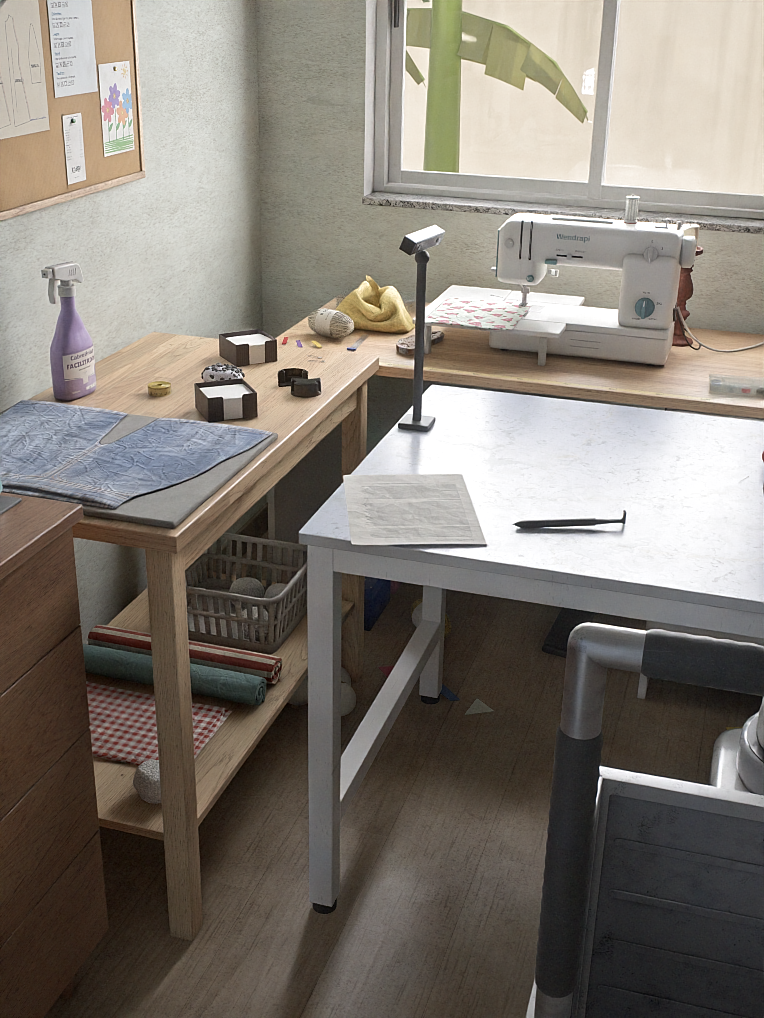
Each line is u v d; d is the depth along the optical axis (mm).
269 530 3074
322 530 1951
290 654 2669
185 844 2094
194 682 2473
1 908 1700
